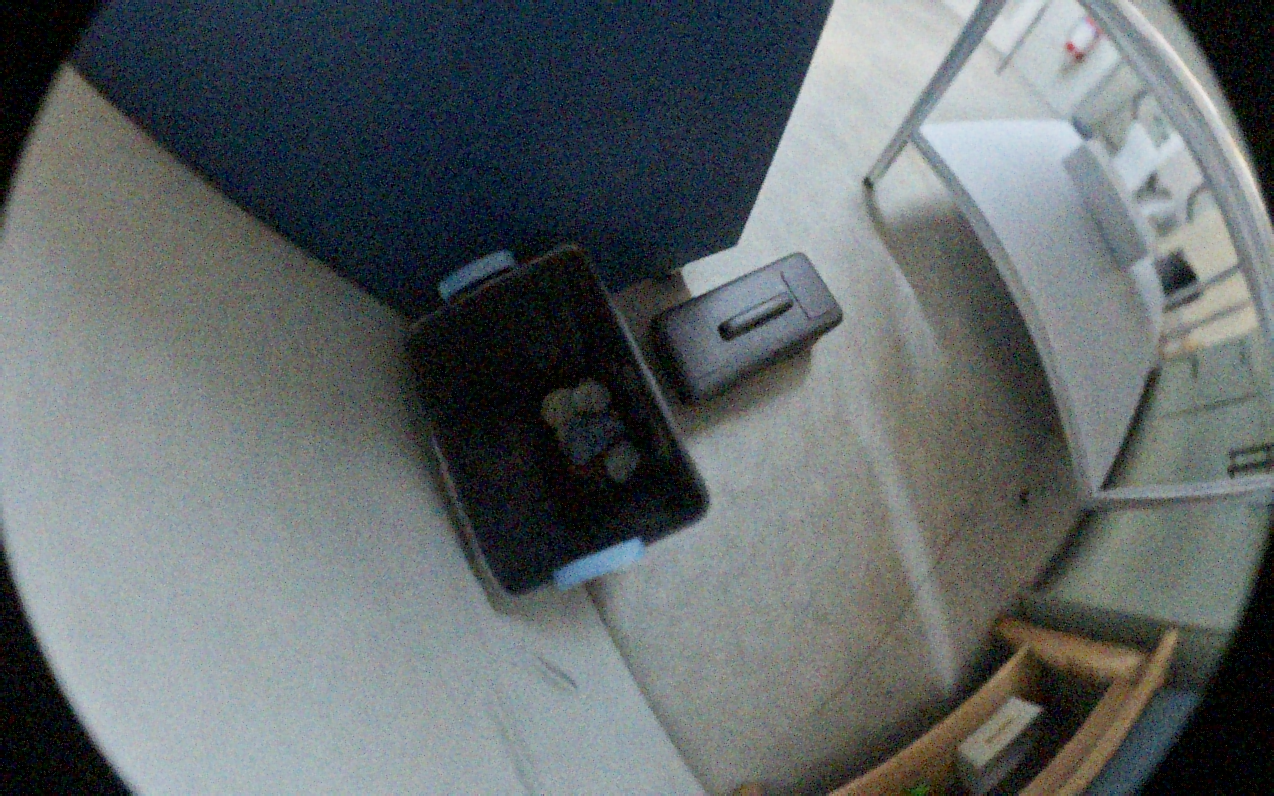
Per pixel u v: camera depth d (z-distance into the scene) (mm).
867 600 553
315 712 83
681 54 203
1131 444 533
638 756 353
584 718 310
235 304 136
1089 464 364
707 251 544
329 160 162
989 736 290
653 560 588
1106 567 318
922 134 514
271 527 120
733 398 643
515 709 224
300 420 172
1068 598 358
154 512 57
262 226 167
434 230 275
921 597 544
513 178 264
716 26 184
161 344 80
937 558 560
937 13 1104
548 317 400
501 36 148
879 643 529
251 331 147
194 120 73
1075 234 474
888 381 641
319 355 209
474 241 314
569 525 460
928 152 525
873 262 696
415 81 149
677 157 317
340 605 140
